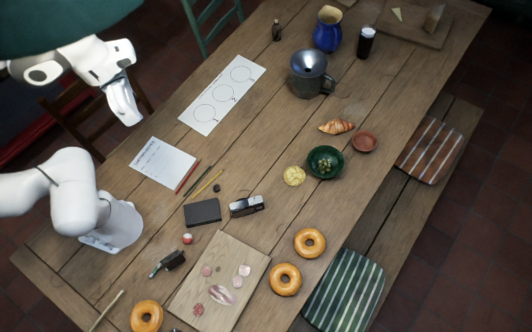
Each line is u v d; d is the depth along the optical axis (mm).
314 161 1352
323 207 1288
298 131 1431
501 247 1937
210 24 2777
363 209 1277
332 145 1396
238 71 1577
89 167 1005
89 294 1197
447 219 2019
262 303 1157
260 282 1186
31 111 2218
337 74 1545
